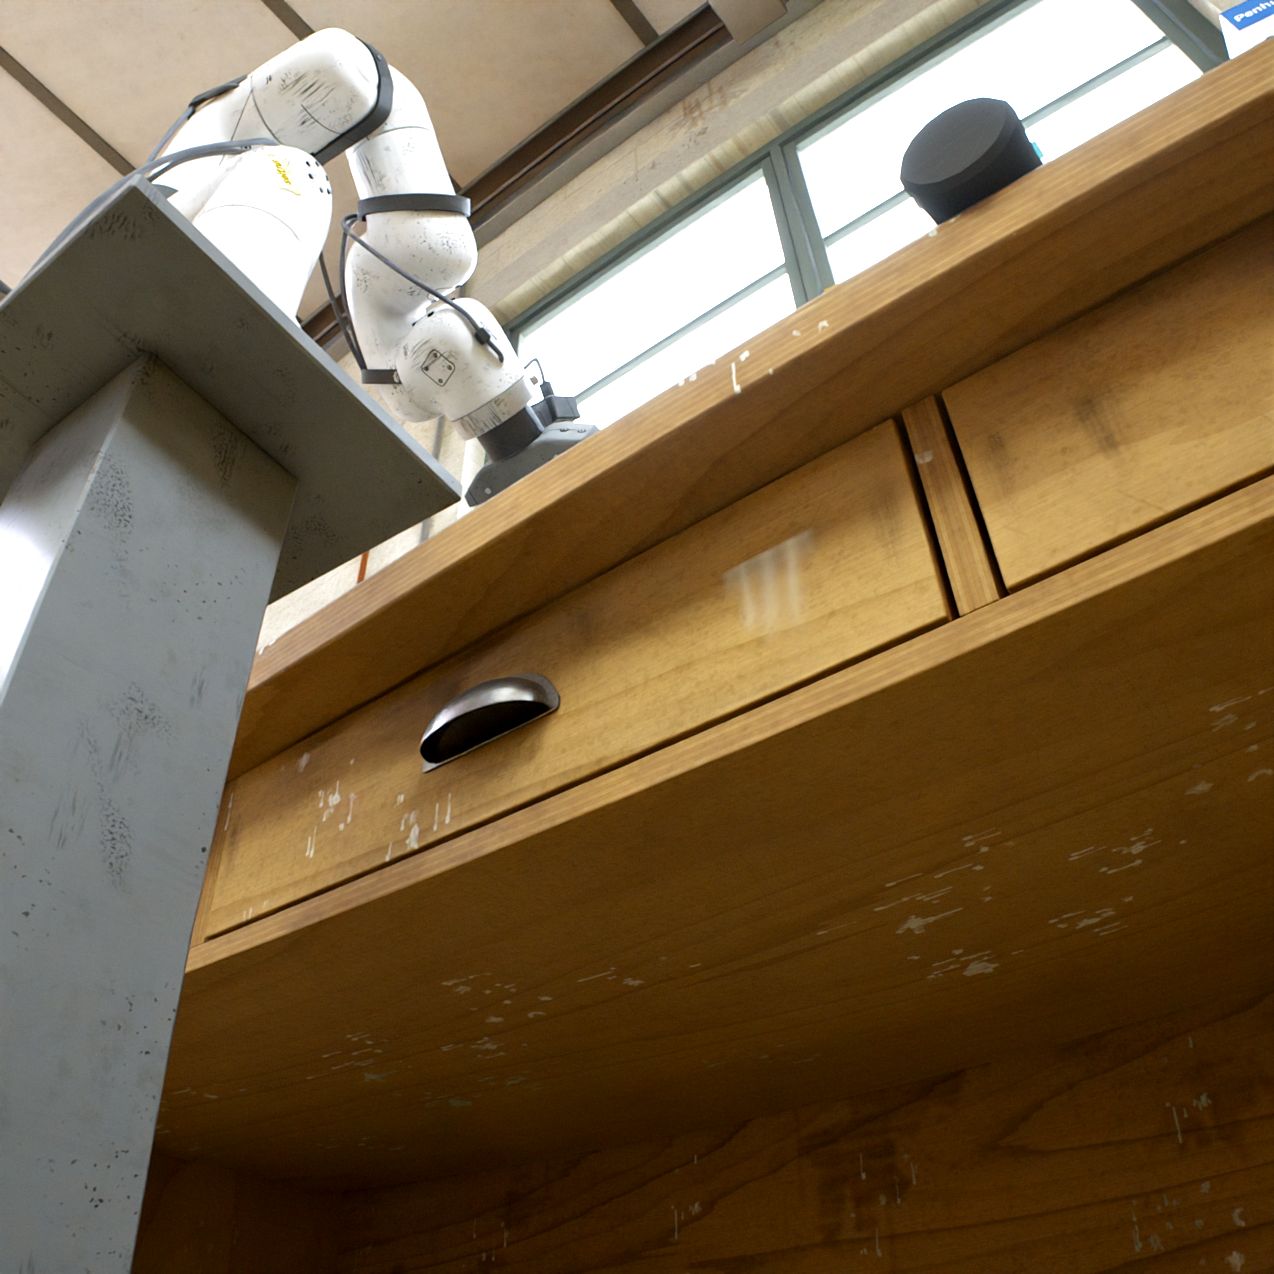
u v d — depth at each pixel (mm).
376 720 676
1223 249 429
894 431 507
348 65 762
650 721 516
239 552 470
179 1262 1092
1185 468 392
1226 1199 718
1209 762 494
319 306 3271
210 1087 902
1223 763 495
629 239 2376
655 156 2388
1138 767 495
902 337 480
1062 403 448
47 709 355
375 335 887
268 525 494
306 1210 1255
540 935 629
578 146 2589
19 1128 291
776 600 502
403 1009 731
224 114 784
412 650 655
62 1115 305
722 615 520
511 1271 1091
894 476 492
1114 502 407
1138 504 399
